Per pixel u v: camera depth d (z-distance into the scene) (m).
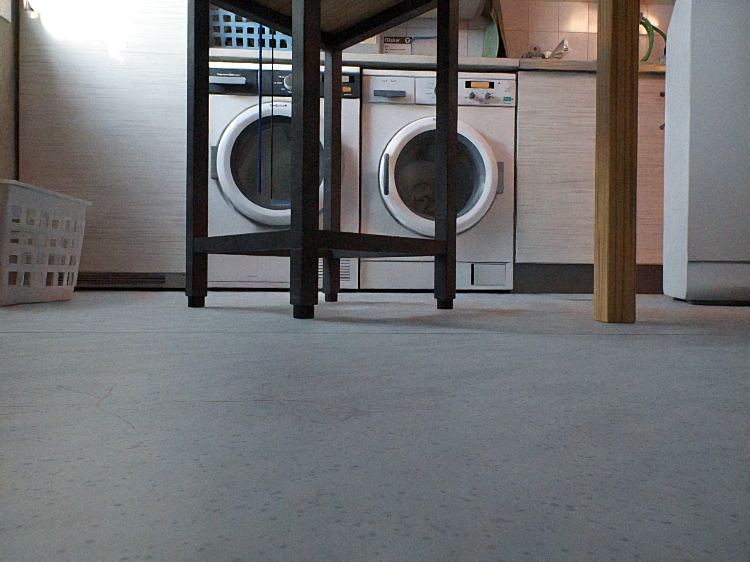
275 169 2.358
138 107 1.890
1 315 0.799
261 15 1.119
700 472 0.181
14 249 1.027
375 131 1.987
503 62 1.988
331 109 1.260
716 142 1.243
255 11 1.109
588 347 0.497
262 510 0.148
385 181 1.900
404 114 1.993
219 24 1.981
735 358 0.439
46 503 0.152
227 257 1.940
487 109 2.011
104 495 0.157
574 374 0.358
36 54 1.871
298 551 0.126
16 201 1.018
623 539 0.134
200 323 0.697
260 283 1.947
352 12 1.152
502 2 2.617
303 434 0.218
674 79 1.531
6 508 0.148
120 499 0.154
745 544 0.132
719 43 1.242
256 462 0.185
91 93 1.881
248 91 1.936
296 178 0.776
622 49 0.764
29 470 0.177
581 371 0.370
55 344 0.484
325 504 0.152
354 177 1.963
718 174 1.241
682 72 1.380
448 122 1.013
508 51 2.619
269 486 0.164
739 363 0.414
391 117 1.990
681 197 1.366
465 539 0.133
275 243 0.817
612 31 0.763
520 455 0.195
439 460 0.189
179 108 1.898
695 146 1.259
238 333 0.584
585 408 0.266
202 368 0.367
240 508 0.149
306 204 0.770
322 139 1.912
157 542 0.130
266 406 0.263
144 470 0.177
